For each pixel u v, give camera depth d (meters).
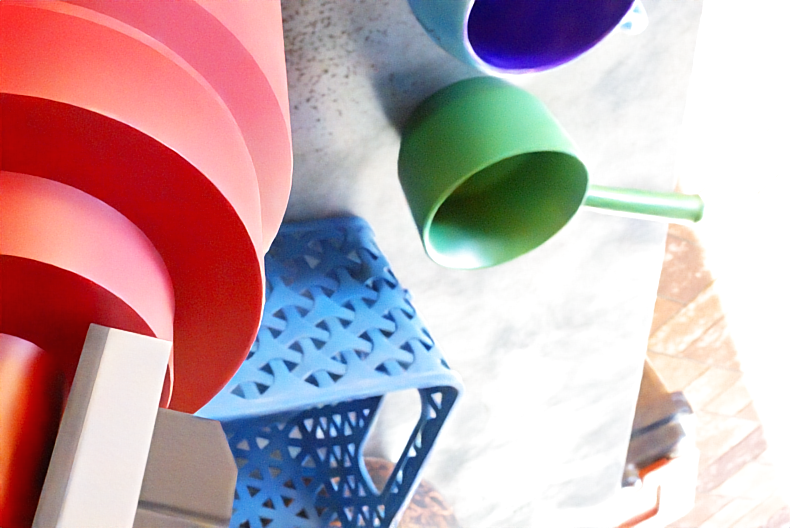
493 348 0.998
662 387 2.321
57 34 0.124
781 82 2.517
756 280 3.032
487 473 1.142
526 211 0.810
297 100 0.739
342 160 0.788
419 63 0.751
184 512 0.112
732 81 2.462
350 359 0.758
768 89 2.519
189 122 0.128
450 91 0.765
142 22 0.131
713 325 3.116
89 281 0.120
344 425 0.908
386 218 0.842
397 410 1.014
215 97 0.136
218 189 0.127
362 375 0.752
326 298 0.782
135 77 0.125
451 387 0.791
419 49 0.743
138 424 0.112
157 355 0.119
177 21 0.132
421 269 0.894
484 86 0.761
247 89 0.139
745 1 2.308
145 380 0.116
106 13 0.129
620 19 0.678
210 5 0.134
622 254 0.967
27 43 0.122
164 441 0.117
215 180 0.127
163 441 0.117
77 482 0.106
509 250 0.805
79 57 0.123
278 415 0.950
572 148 0.749
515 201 0.815
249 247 0.132
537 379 1.054
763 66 2.462
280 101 0.143
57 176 0.124
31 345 0.124
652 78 0.833
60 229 0.121
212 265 0.133
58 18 0.125
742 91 2.498
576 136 0.848
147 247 0.129
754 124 2.585
